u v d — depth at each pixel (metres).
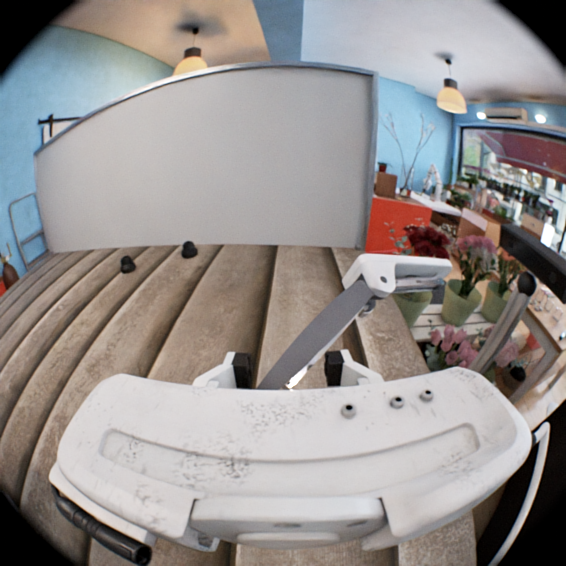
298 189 0.783
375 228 2.196
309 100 0.604
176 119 0.631
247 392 0.091
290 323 0.514
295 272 0.715
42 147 0.541
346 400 0.083
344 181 0.758
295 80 0.563
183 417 0.073
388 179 2.049
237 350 0.440
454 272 2.700
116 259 0.801
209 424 0.071
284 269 0.730
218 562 0.101
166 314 0.522
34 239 1.251
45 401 0.228
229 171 0.752
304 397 0.087
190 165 0.735
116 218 0.838
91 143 0.627
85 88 1.183
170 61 2.515
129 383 0.087
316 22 1.667
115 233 0.878
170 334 0.465
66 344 0.379
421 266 0.227
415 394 0.080
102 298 0.561
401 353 0.429
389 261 0.208
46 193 0.717
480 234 2.890
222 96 0.595
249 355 0.138
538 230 1.787
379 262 0.203
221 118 0.643
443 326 0.880
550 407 0.661
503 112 1.982
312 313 0.546
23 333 0.356
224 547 0.126
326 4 1.152
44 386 0.256
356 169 0.731
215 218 0.848
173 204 0.816
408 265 0.219
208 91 0.579
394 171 4.869
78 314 0.484
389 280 0.192
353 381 0.118
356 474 0.051
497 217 2.893
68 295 0.559
